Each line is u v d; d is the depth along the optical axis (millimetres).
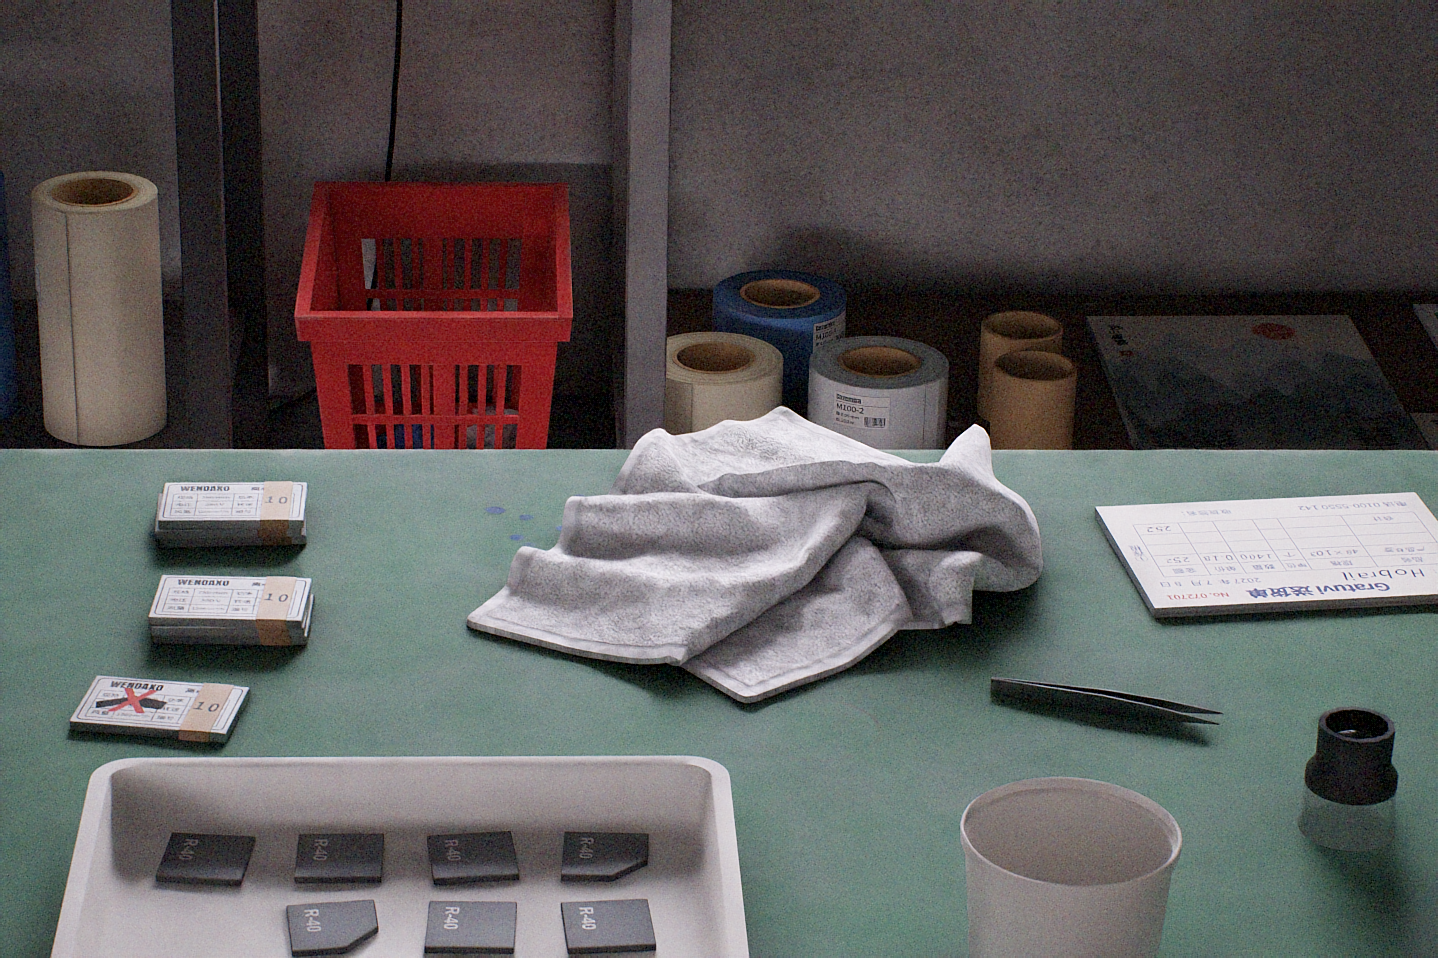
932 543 1990
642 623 1917
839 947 1656
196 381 3518
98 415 3655
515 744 1823
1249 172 4187
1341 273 4245
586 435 4157
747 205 4174
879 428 3703
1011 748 1831
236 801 1729
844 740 1835
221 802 1729
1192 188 4192
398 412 4107
